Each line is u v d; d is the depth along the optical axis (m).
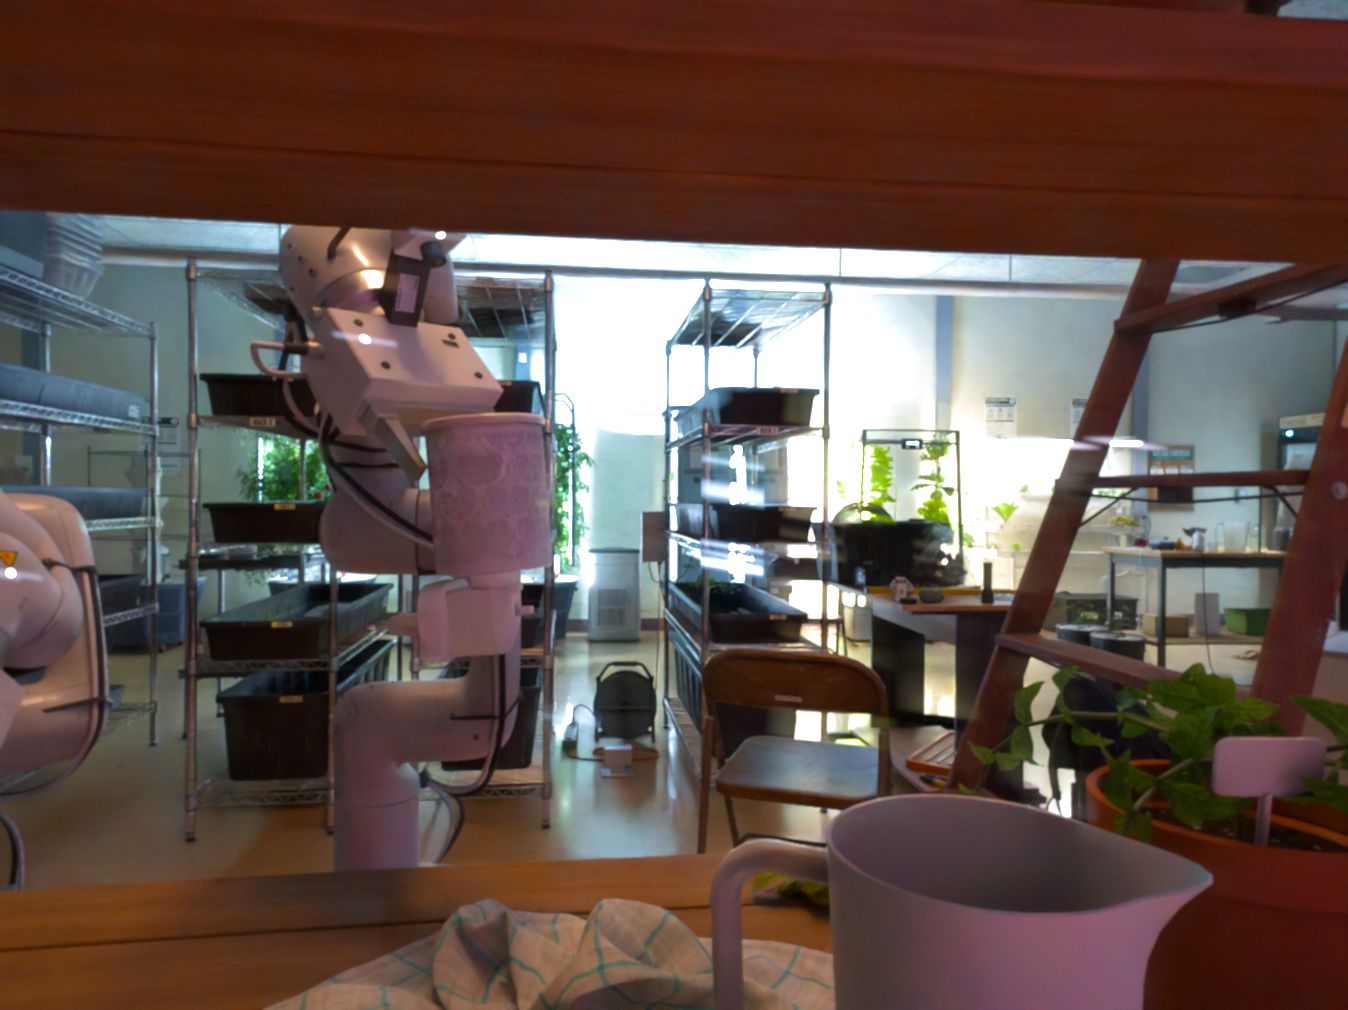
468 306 3.423
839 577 3.662
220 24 0.231
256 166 0.329
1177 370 7.999
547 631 2.996
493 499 0.548
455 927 0.479
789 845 0.356
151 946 0.560
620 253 6.702
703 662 3.102
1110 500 7.741
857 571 3.660
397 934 0.572
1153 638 5.698
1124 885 0.339
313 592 4.089
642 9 0.239
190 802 2.891
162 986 0.515
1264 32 0.260
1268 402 8.107
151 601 3.990
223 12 0.227
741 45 0.242
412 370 0.599
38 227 3.062
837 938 0.329
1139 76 0.257
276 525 2.929
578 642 6.817
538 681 3.241
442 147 0.308
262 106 0.278
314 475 6.150
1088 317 7.893
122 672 5.638
